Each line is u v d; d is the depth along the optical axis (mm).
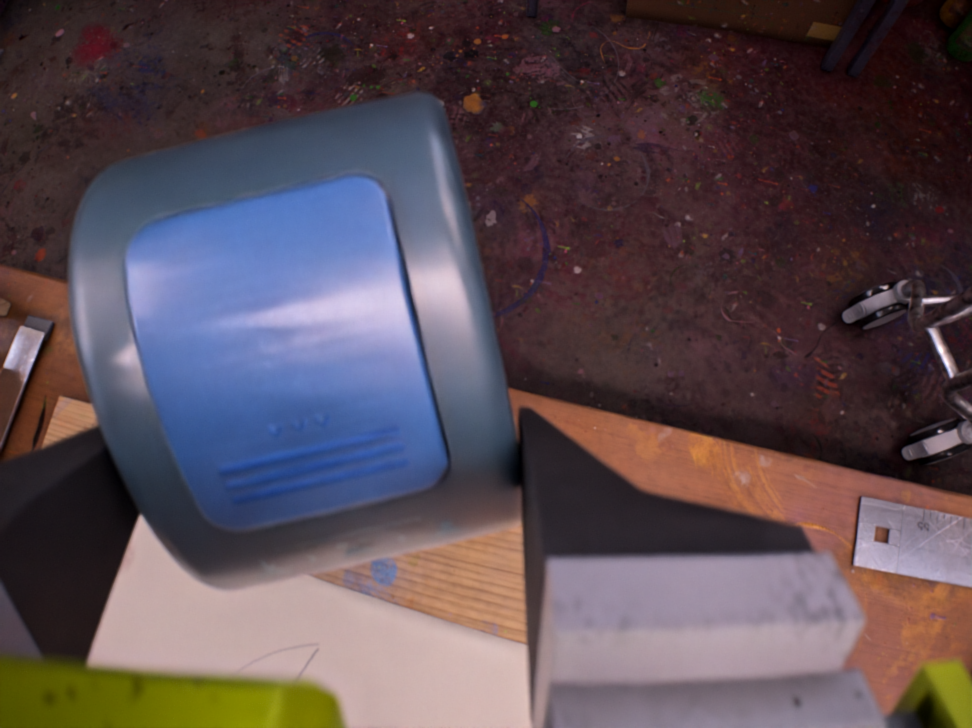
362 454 116
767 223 1401
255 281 108
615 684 77
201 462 113
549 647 77
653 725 72
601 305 1363
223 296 107
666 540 88
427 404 115
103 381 108
